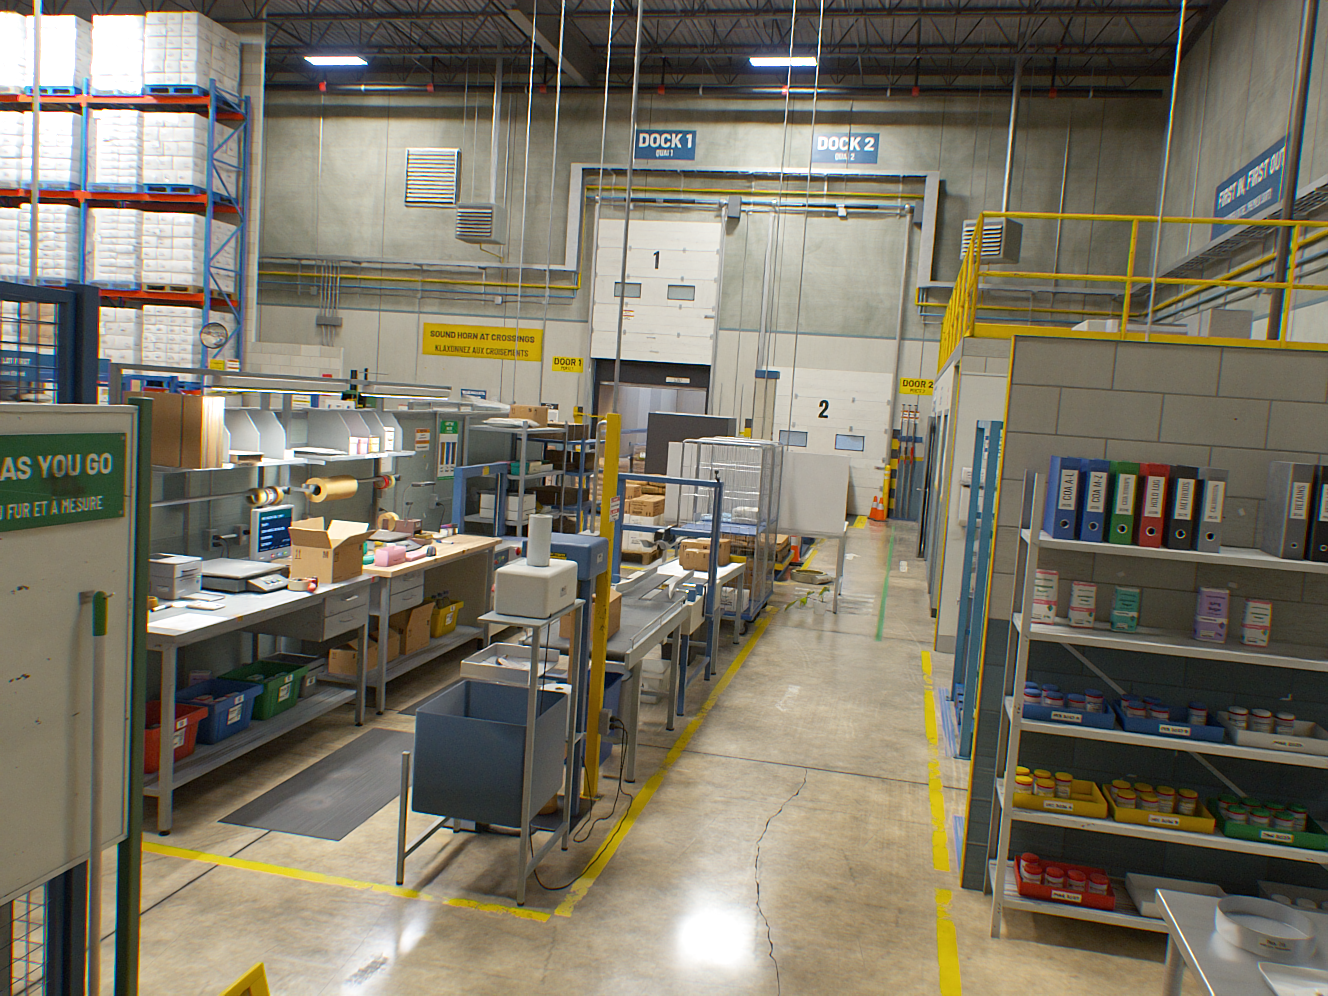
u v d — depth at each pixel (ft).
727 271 72.361
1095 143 66.842
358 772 18.226
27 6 66.595
